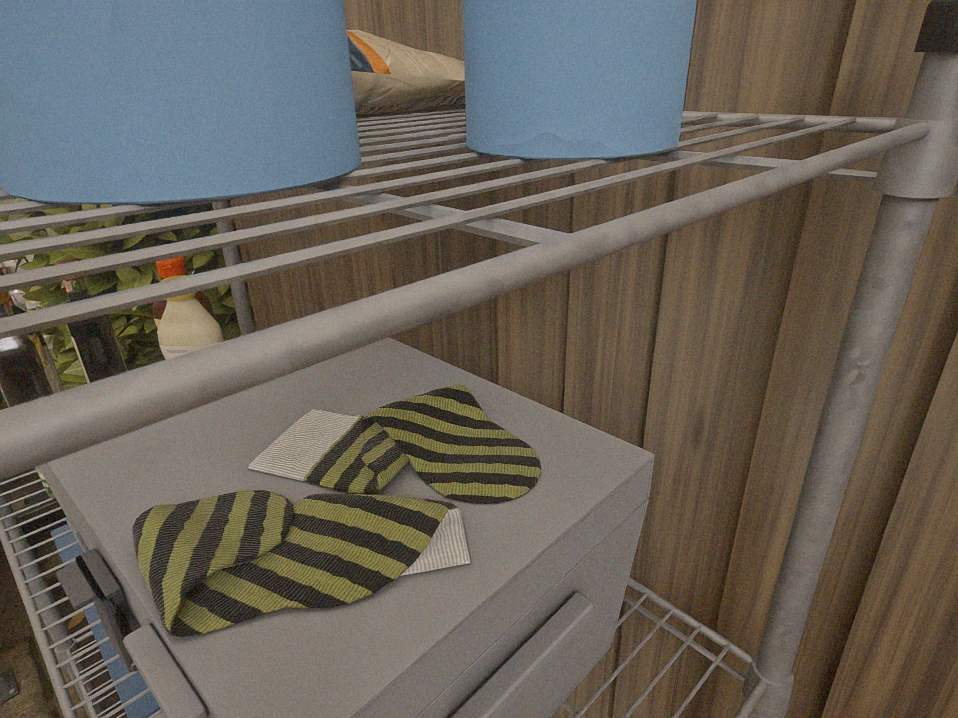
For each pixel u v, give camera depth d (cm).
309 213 94.3
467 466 41.3
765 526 52.5
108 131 16.1
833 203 40.5
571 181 56.3
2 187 18.5
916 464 42.0
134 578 33.7
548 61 21.5
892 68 36.2
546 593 37.0
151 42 15.5
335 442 44.3
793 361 45.9
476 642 32.4
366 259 85.6
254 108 17.2
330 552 34.1
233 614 30.8
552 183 57.7
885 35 35.9
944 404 39.7
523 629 36.2
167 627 29.6
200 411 49.6
